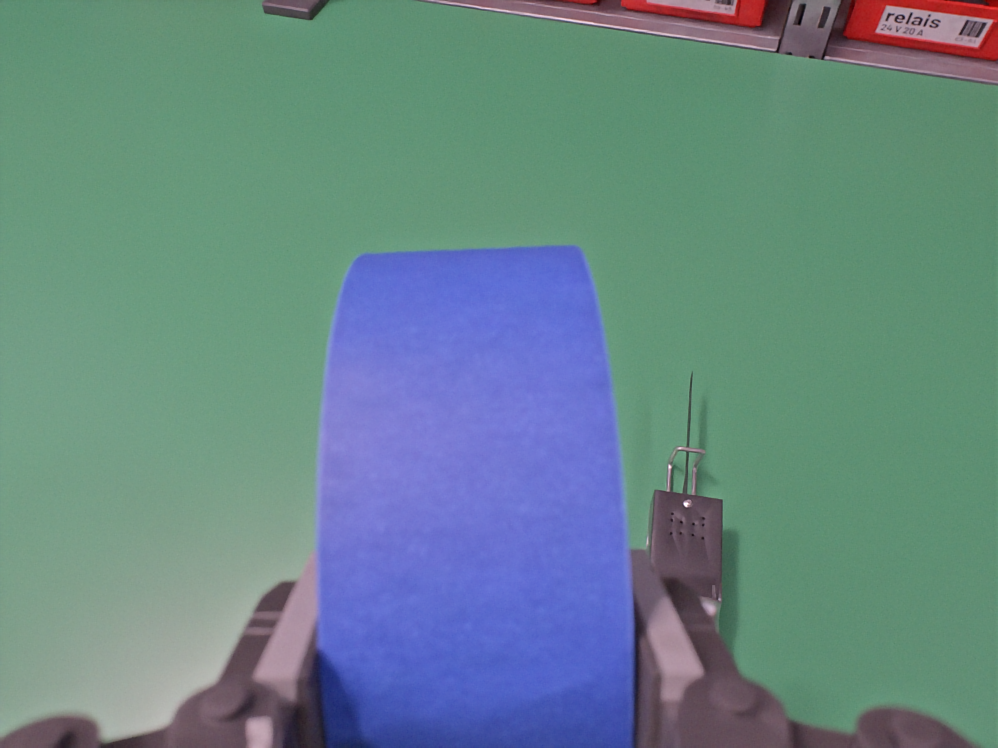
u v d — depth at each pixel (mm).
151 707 404
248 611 431
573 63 731
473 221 609
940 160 619
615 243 585
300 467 485
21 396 532
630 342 528
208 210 637
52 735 81
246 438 500
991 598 411
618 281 562
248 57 772
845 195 601
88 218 640
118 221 635
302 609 109
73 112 733
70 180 671
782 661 398
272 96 729
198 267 597
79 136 709
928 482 453
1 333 568
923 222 579
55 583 448
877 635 403
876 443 470
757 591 421
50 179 674
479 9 849
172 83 752
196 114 719
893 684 388
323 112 708
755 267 562
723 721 85
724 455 472
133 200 650
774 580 424
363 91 724
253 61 767
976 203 587
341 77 741
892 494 450
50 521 473
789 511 447
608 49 741
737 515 448
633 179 627
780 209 596
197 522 466
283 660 98
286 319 560
